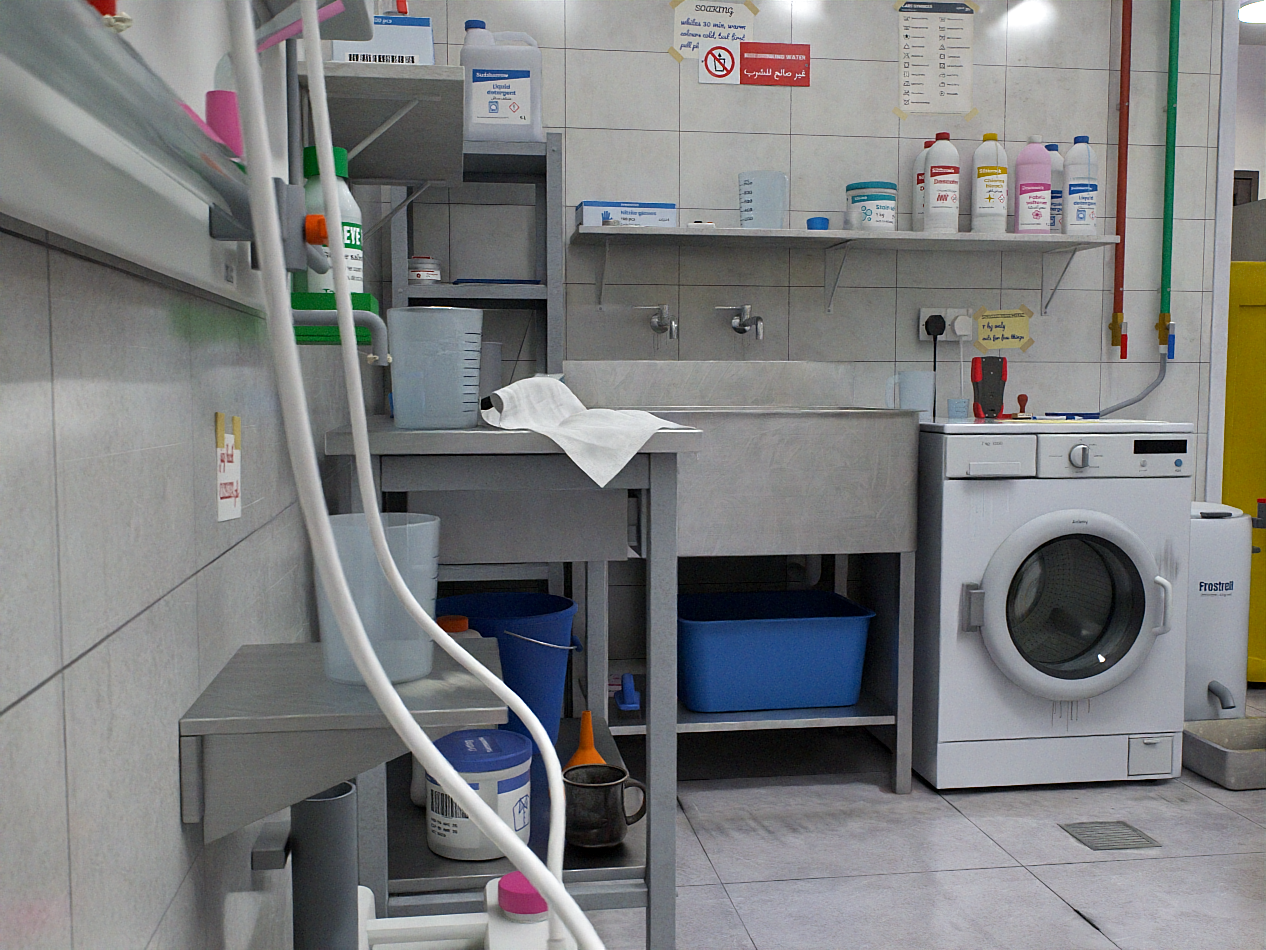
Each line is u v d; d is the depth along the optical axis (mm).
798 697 2831
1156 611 2741
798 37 3209
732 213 3219
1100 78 3335
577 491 1705
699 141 3193
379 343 904
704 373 3190
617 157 3166
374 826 1517
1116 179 3364
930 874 2328
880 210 3079
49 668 560
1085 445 2733
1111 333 3395
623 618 3260
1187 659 3080
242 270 904
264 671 949
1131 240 3383
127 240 589
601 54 3140
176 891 804
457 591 3192
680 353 3228
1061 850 2448
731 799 2749
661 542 1541
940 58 3266
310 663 976
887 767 2979
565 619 2095
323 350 1718
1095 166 3154
